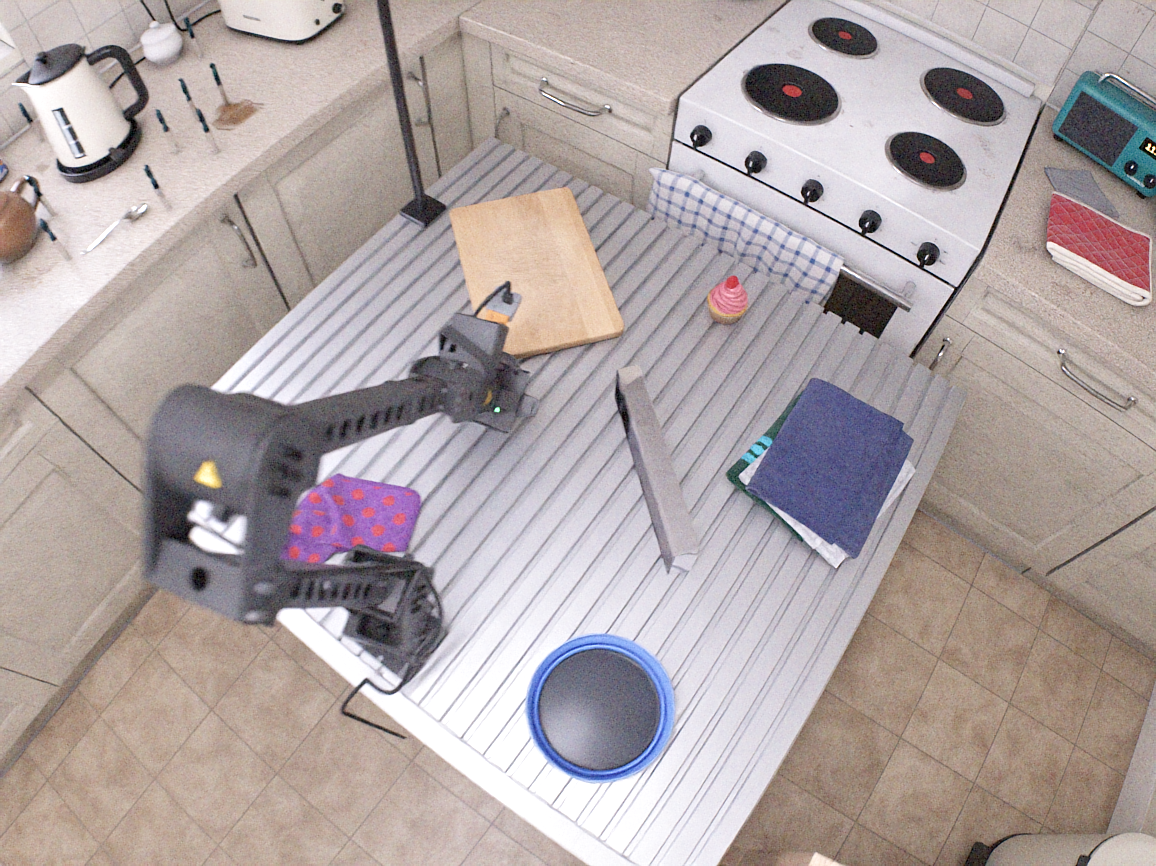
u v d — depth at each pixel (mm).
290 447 419
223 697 1587
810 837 1477
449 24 1388
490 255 1191
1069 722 1587
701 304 1180
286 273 1465
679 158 1372
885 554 977
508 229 1220
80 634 1421
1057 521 1467
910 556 1807
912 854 1450
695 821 808
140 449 1345
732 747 863
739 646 914
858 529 960
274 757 1528
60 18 1174
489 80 1555
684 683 890
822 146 1212
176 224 1103
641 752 846
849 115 1262
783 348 1139
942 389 1111
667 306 1171
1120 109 1128
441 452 1049
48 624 1313
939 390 1110
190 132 1212
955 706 1618
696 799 832
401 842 1455
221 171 1157
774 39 1376
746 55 1340
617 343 1142
